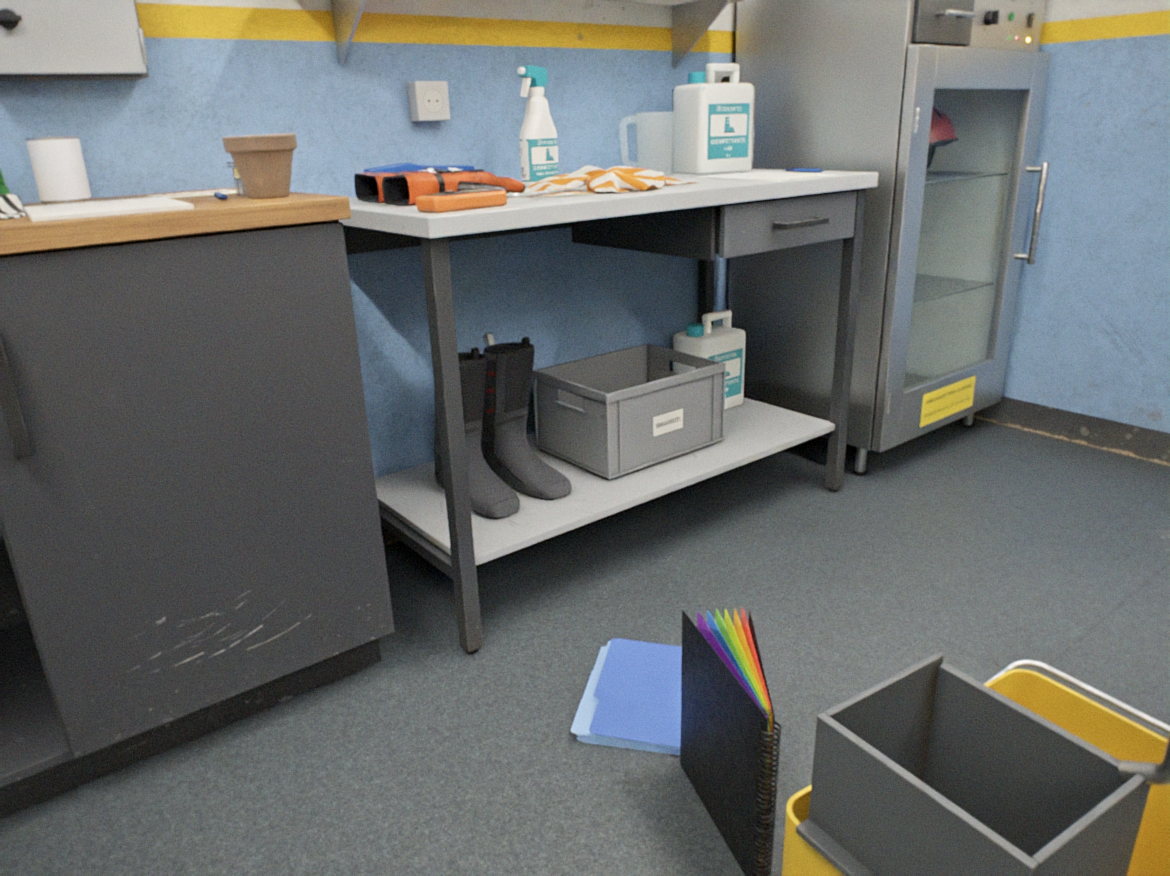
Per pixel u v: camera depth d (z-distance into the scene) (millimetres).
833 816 822
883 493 2417
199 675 1428
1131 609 1811
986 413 2951
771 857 1143
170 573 1354
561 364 2222
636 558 2108
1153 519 2203
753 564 2058
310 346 1400
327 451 1468
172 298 1251
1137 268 2471
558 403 2121
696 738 1330
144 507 1303
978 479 2485
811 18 2266
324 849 1278
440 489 2031
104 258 1182
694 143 2271
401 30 1896
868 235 2292
